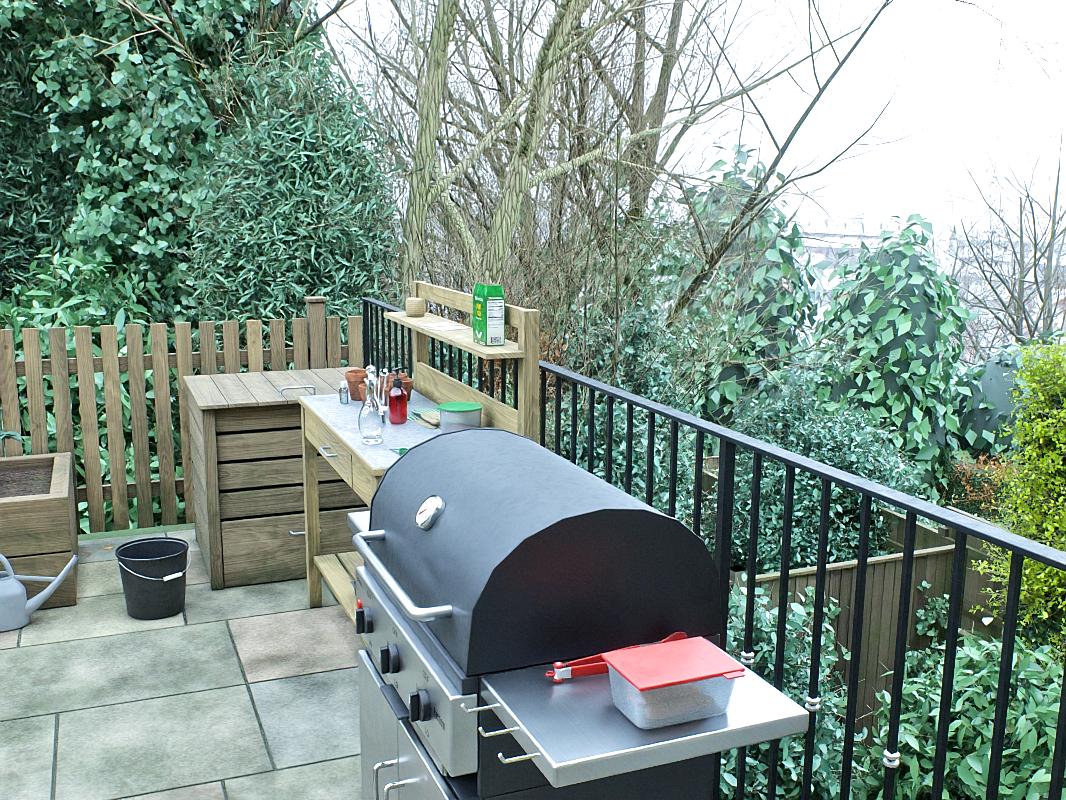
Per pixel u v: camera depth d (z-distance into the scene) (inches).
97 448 196.32
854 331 973.27
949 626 68.47
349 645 154.56
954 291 972.42
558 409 125.80
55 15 346.28
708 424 95.18
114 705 135.35
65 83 366.24
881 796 238.19
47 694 138.07
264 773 119.88
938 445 943.32
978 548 377.71
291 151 278.76
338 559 183.09
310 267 290.91
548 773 56.98
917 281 939.33
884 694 247.58
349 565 163.03
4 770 119.46
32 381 190.02
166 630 159.18
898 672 73.30
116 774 119.07
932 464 974.49
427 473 83.77
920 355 952.06
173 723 130.95
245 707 135.36
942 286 970.56
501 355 124.38
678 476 382.83
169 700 136.95
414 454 88.47
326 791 116.36
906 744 246.01
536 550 66.76
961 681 230.19
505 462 80.80
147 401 286.63
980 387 1019.16
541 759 57.81
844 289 1016.76
